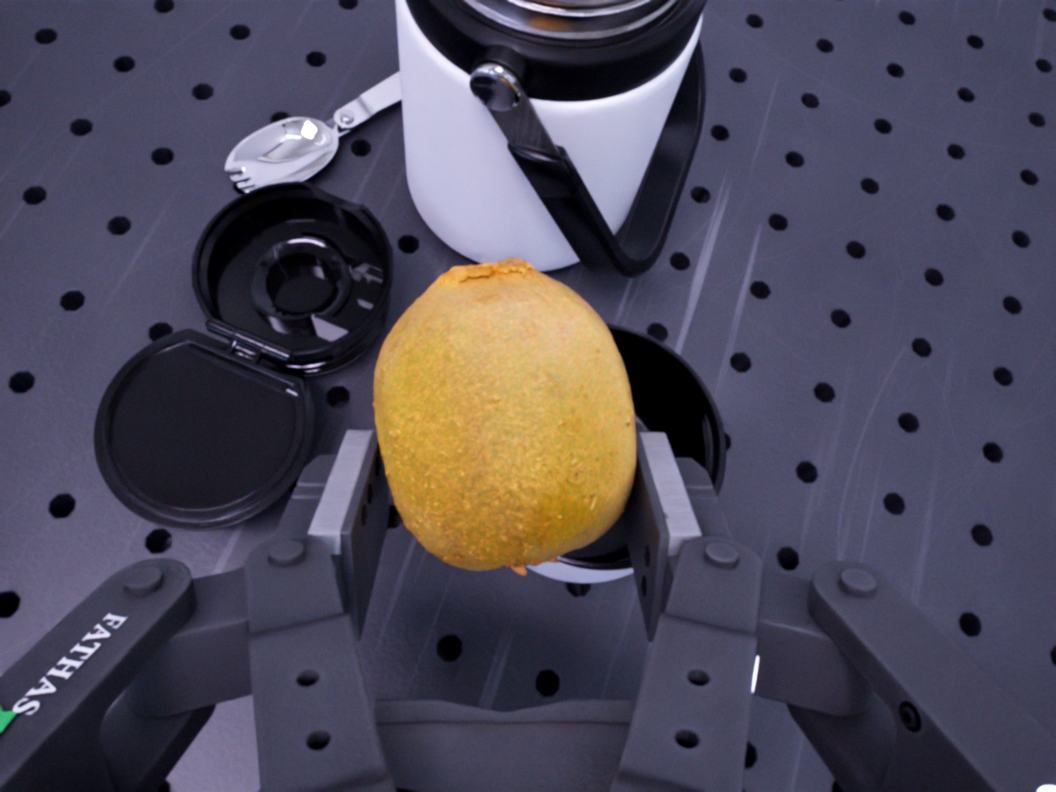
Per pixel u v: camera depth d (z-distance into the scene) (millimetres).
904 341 240
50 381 209
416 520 140
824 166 258
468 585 202
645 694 90
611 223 221
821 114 265
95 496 200
